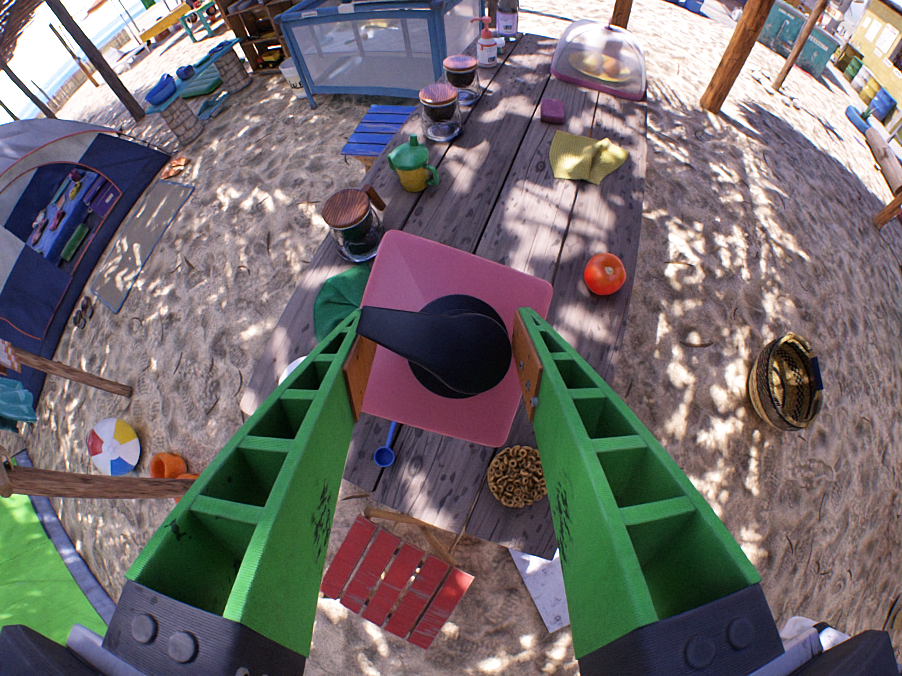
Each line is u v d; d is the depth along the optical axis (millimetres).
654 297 1366
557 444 68
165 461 1166
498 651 985
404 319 88
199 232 1721
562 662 940
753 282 1343
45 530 1064
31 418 457
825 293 1277
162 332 1536
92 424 1405
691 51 2119
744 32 1050
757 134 1699
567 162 701
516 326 107
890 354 1078
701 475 1113
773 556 930
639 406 1231
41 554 917
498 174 703
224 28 3289
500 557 1112
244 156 1906
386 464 530
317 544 57
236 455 55
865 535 799
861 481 914
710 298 1341
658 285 1382
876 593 615
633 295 1374
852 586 718
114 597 1070
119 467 1137
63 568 974
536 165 705
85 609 878
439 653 1000
